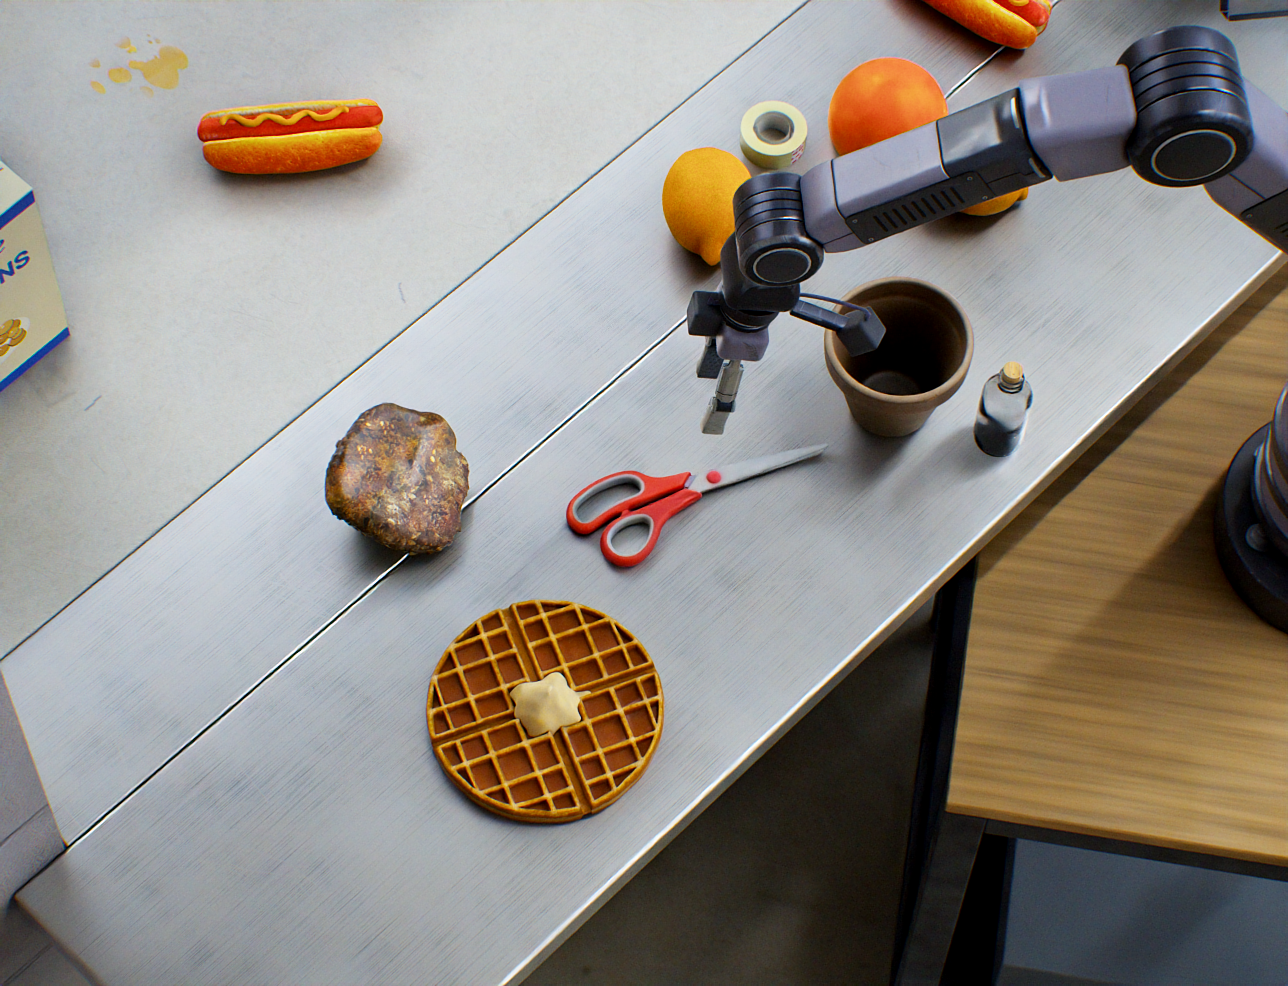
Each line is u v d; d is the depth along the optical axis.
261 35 2.595
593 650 2.294
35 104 2.554
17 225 2.283
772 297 2.102
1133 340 2.463
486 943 2.195
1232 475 2.519
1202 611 2.507
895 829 3.248
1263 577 2.472
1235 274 2.497
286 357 2.436
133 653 2.303
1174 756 2.441
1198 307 2.480
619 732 2.267
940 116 2.515
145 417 2.405
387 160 2.534
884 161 2.028
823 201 2.040
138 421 2.403
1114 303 2.480
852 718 3.311
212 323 2.450
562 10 2.616
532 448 2.401
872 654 3.350
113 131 2.542
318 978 2.178
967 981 3.006
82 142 2.535
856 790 3.269
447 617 2.324
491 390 2.425
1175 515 2.551
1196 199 2.533
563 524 2.367
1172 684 2.473
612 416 2.416
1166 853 2.432
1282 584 2.469
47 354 2.432
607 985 3.154
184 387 2.420
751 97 2.575
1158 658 2.484
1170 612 2.506
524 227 2.504
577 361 2.441
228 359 2.434
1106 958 2.914
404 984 2.178
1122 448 2.582
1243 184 2.027
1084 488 2.562
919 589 2.346
